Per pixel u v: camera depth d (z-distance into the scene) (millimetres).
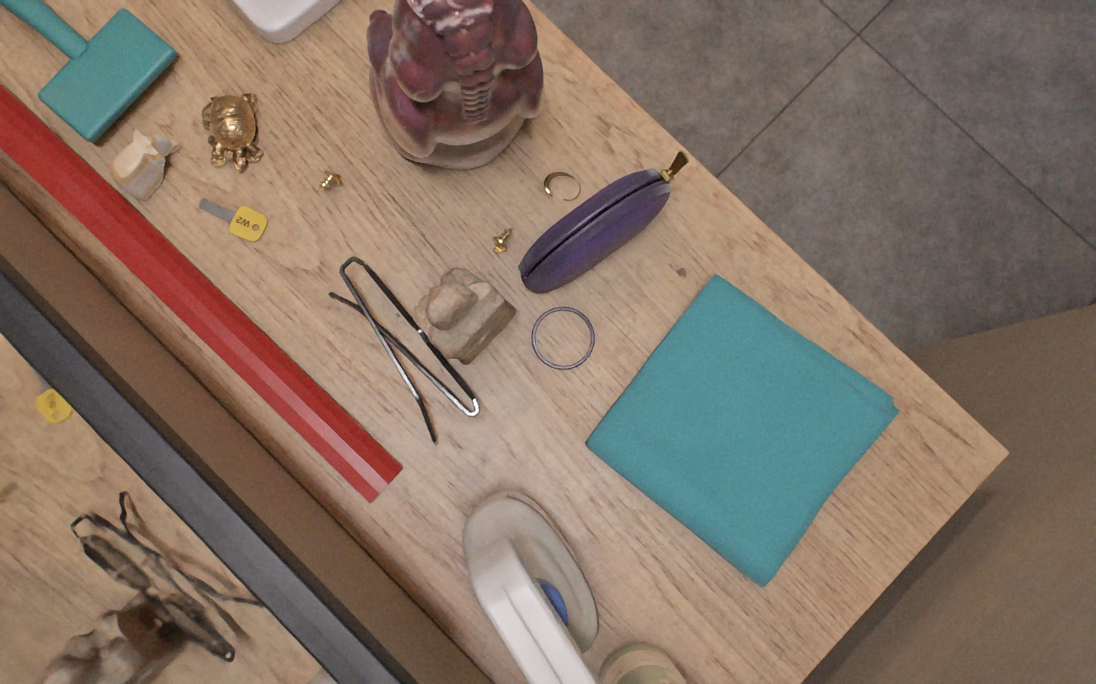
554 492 664
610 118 699
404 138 563
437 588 655
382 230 686
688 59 1650
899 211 1623
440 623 652
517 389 673
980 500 730
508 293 681
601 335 679
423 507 661
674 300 683
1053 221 1626
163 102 694
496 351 676
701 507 644
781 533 648
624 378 675
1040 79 1657
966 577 652
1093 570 542
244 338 671
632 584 657
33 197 684
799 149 1634
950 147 1639
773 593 659
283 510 573
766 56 1653
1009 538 647
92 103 667
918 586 699
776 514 651
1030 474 697
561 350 677
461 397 671
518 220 688
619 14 1658
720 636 654
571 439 669
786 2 1666
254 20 679
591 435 661
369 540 658
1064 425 716
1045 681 499
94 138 666
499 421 670
